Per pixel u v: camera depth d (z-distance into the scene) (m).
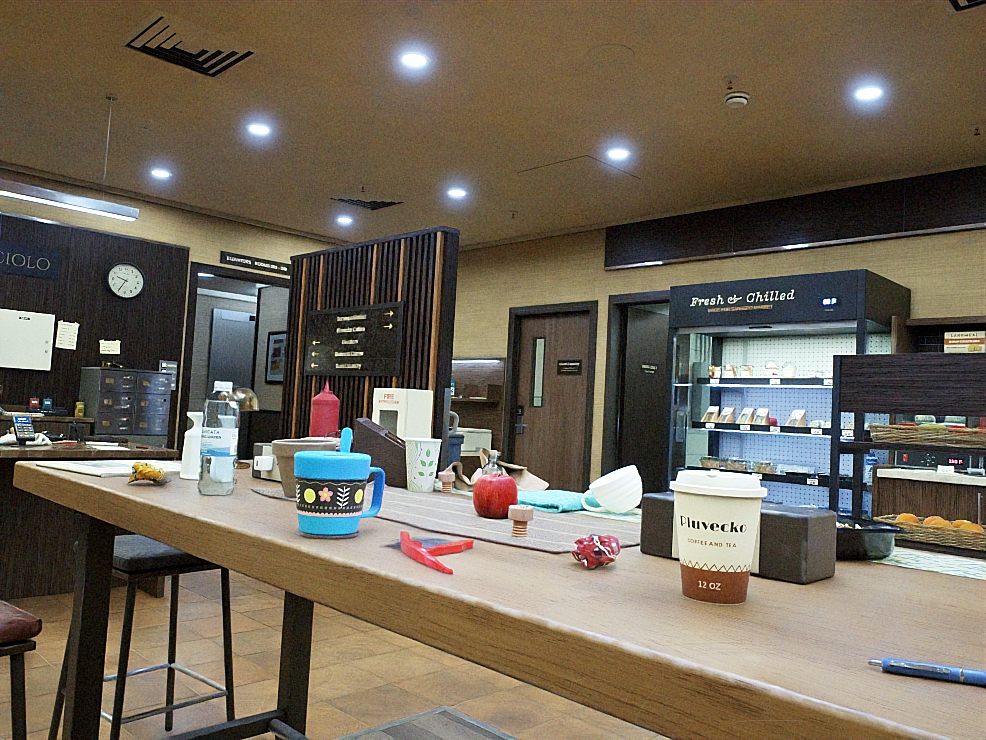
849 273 4.347
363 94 4.136
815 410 5.070
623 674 0.597
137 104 4.450
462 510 1.342
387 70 3.826
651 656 0.582
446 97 4.118
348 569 0.859
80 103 4.481
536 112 4.256
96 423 5.761
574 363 6.762
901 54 3.391
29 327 5.759
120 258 6.299
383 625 0.809
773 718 0.513
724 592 0.745
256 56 3.748
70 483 1.535
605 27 3.294
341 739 2.543
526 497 1.476
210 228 6.856
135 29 3.529
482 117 4.370
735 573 0.745
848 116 4.087
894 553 1.118
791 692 0.510
